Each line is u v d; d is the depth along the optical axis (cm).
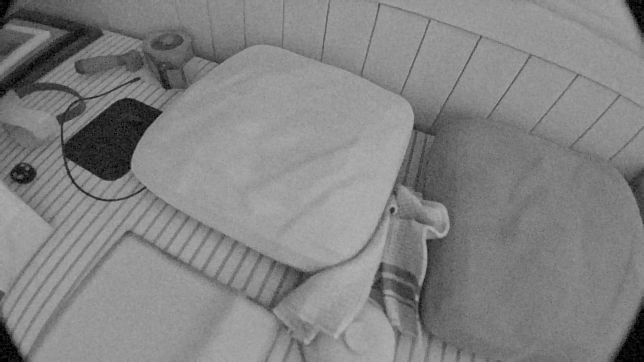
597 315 31.4
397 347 39.0
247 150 40.7
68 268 39.4
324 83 51.4
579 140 54.7
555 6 43.9
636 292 32.9
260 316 37.7
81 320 35.4
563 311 31.3
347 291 36.0
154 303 37.9
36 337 33.1
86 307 36.4
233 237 41.8
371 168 42.4
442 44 52.3
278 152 41.2
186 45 65.4
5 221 31.1
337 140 43.2
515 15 43.7
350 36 57.5
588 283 33.2
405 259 43.4
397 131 48.4
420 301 38.1
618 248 36.6
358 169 41.4
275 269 43.5
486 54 50.6
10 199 31.4
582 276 33.7
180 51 64.0
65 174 48.4
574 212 39.7
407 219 44.6
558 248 35.6
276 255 39.0
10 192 31.2
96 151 51.5
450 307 33.6
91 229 43.4
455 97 58.9
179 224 45.9
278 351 37.2
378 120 47.8
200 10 64.7
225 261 43.4
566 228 37.8
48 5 79.9
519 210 39.3
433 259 38.0
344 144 43.0
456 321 33.1
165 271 40.8
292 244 36.9
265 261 44.1
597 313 31.4
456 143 48.0
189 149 40.3
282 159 40.6
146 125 56.4
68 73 63.8
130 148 52.8
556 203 40.2
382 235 40.7
